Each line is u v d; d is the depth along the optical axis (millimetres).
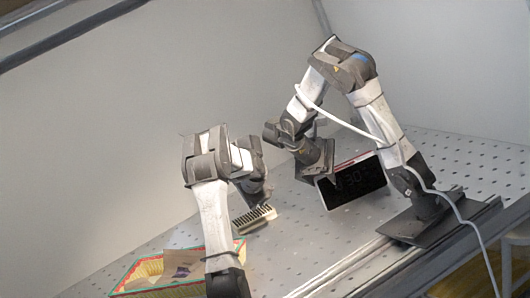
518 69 2168
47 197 2507
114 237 2618
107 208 2596
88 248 2585
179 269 2376
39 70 2447
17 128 2440
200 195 1884
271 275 2169
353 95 1972
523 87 2185
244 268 2260
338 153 2744
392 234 2045
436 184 2285
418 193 1989
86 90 2519
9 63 1470
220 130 1941
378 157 2361
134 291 2244
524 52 2118
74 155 2528
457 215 1942
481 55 2266
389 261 2013
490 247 3705
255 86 2770
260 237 2396
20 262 2494
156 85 2617
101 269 2606
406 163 1985
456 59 2365
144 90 2601
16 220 2473
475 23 2223
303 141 2197
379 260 2035
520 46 2120
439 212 2017
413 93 2625
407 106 2688
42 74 2453
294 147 2197
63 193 2527
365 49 2731
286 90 2823
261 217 2462
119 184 2604
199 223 2648
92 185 2565
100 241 2599
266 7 2751
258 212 2482
